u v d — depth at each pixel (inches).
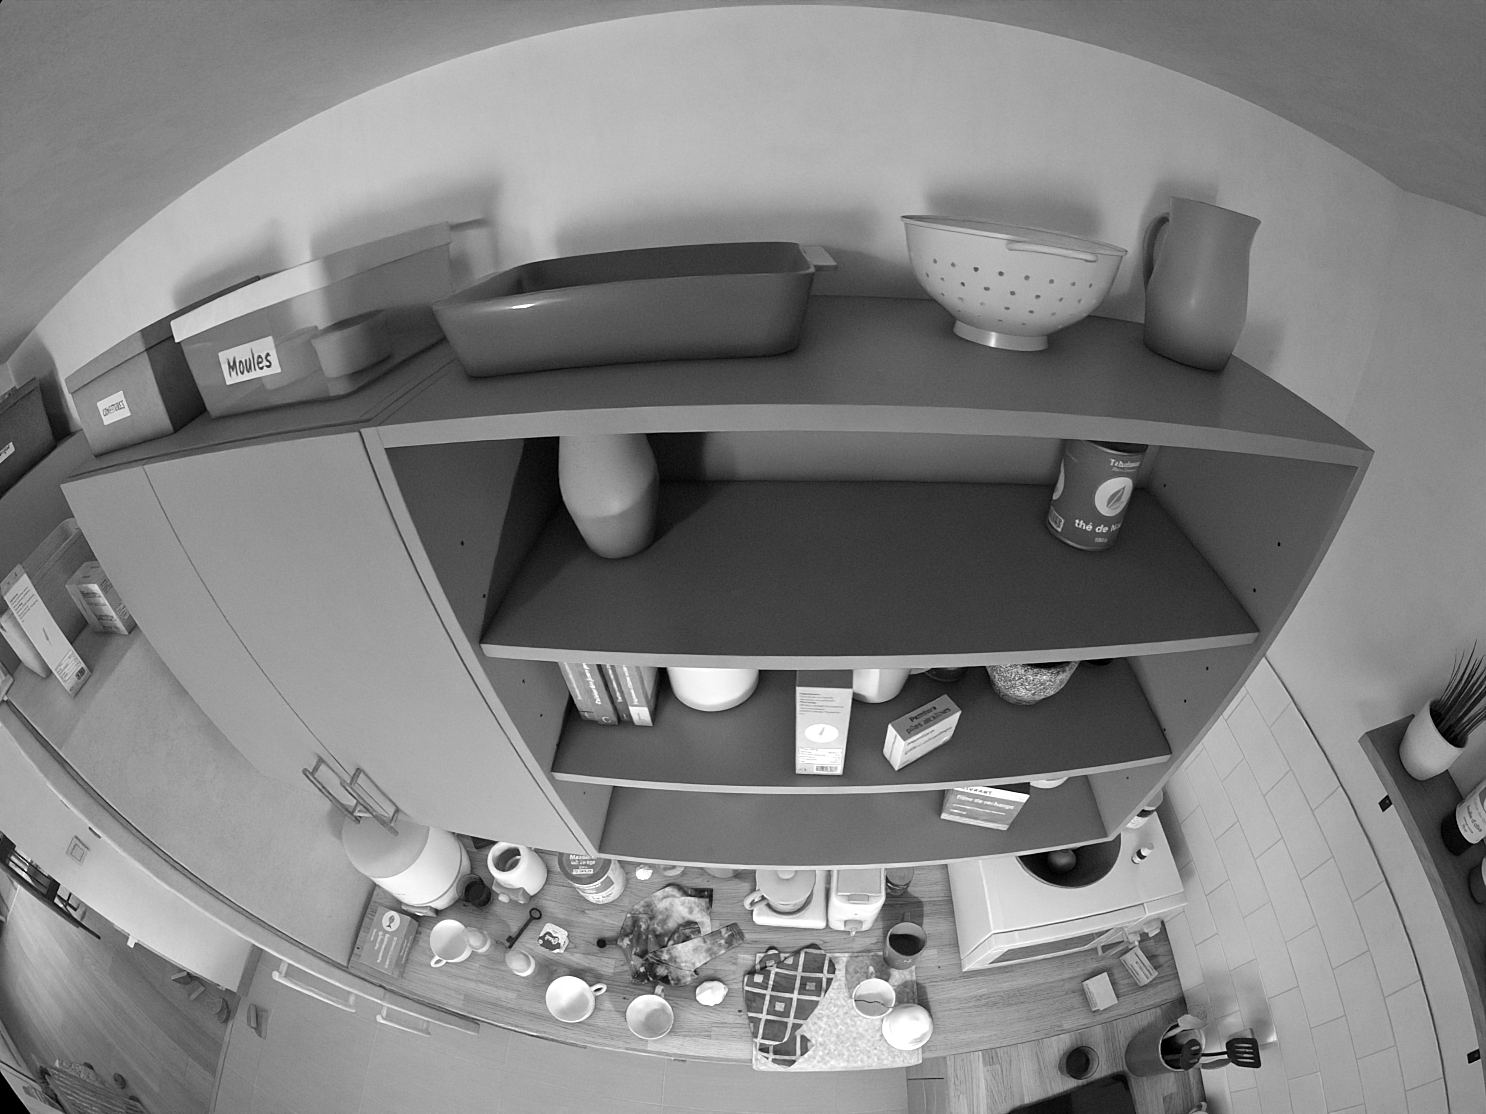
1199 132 17.28
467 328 14.10
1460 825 11.18
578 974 38.40
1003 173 19.85
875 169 20.11
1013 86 17.46
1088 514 22.38
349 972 34.22
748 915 44.46
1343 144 14.63
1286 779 28.85
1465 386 14.88
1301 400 16.05
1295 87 11.34
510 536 21.53
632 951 40.15
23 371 18.26
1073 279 13.97
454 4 10.47
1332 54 7.25
